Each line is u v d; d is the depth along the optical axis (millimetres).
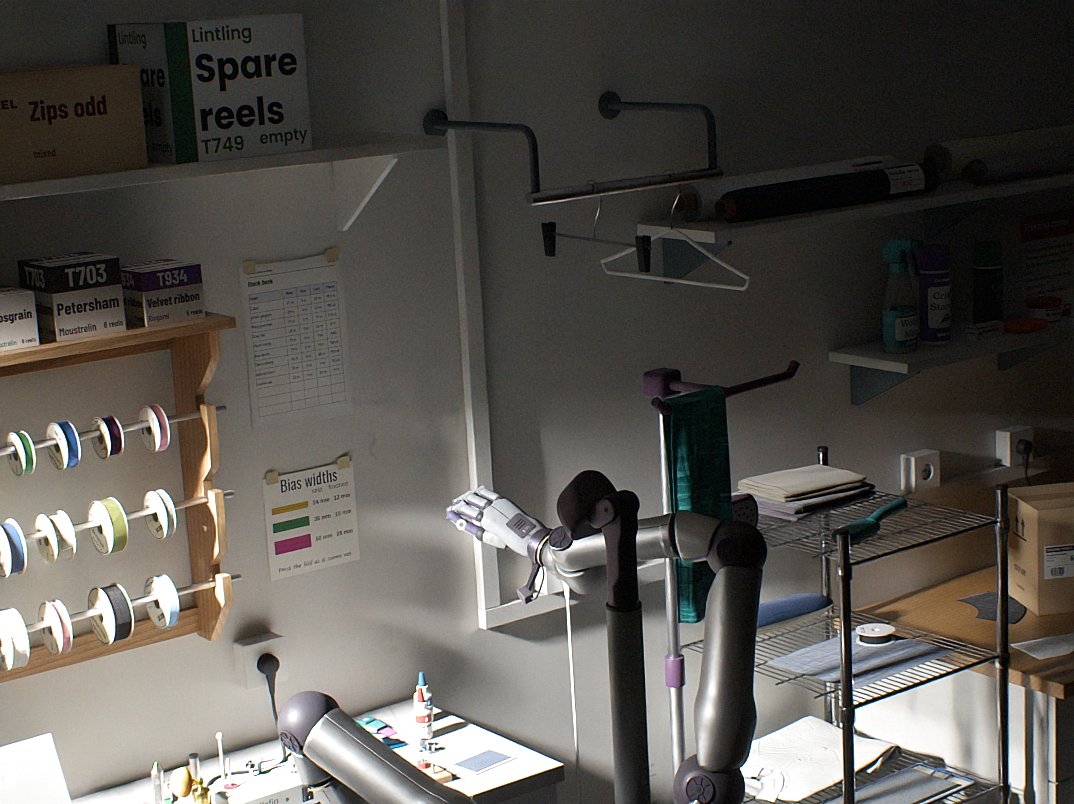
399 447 3901
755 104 4313
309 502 3796
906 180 4310
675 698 3891
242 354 3673
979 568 4947
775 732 4515
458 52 3824
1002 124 4775
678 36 4164
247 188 3632
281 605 3794
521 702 4164
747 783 4301
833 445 4593
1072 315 5019
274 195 3666
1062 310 4994
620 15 4069
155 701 3666
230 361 3660
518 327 4028
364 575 3894
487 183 3936
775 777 4306
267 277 3678
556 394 4107
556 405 4111
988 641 4430
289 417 3745
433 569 3988
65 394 3482
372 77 3752
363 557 3887
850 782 3953
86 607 3560
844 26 4434
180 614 3653
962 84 4677
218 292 3627
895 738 4580
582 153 4061
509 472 4065
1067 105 4901
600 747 4308
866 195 4260
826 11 4396
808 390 4523
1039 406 4995
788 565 4562
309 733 3075
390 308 3845
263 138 3383
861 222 4547
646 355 4232
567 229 4066
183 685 3695
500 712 4136
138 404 3565
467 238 3895
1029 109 4823
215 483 3677
